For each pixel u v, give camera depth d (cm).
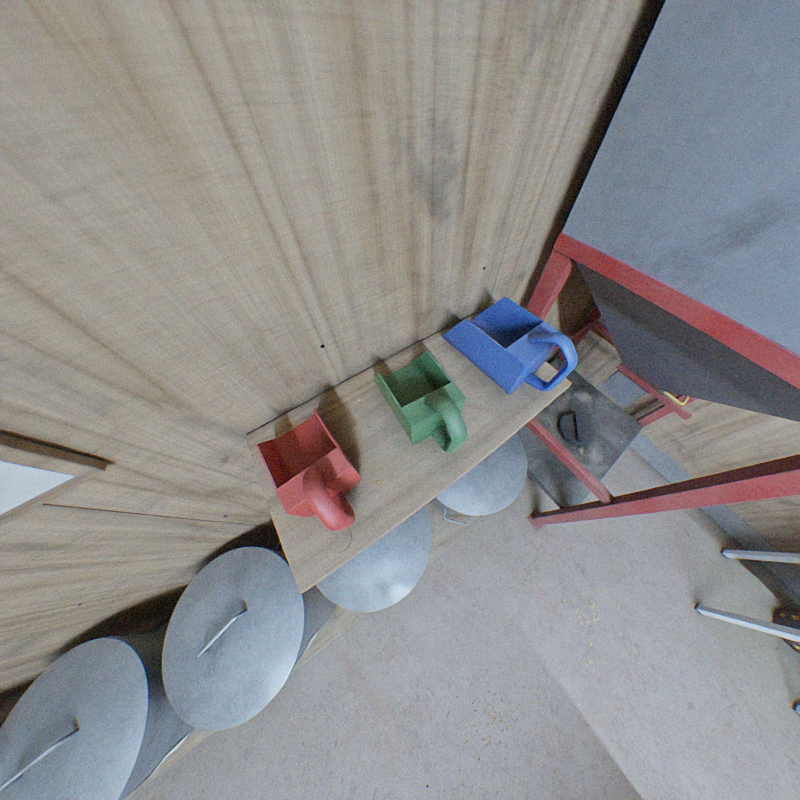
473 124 27.1
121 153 14.4
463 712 87.7
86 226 15.6
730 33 21.9
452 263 43.3
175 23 12.2
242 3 13.0
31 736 40.3
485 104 26.0
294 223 24.4
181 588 73.7
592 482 79.8
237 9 13.0
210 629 52.3
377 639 101.9
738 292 31.7
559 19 23.2
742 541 116.8
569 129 35.5
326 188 23.7
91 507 32.1
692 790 72.2
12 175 12.3
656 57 26.8
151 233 18.2
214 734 82.5
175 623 53.7
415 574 61.8
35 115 11.5
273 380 38.0
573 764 78.1
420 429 36.5
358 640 101.6
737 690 86.5
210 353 28.6
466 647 100.0
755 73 22.0
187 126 15.4
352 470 32.0
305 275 29.3
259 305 28.4
